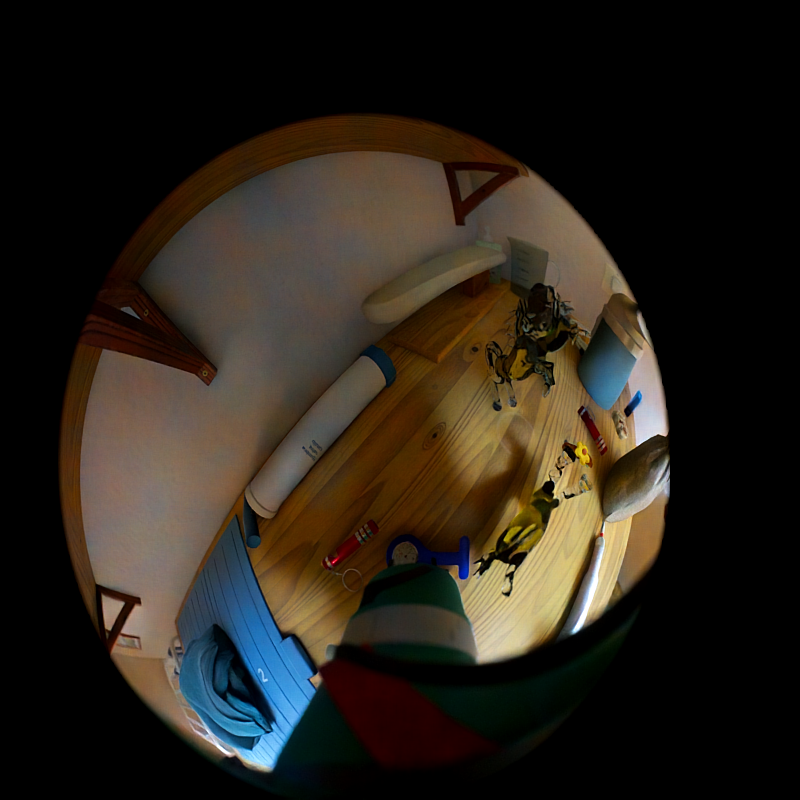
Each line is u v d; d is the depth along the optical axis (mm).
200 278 86
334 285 205
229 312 140
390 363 221
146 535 156
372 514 203
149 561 168
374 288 244
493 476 168
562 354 165
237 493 299
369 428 247
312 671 137
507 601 116
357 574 183
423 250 229
